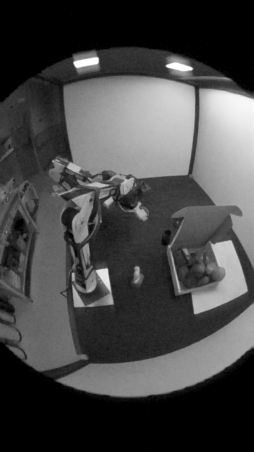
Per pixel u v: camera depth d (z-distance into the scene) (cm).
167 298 59.4
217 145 78.9
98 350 41.1
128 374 21.1
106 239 84.0
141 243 81.5
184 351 33.7
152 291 62.6
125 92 67.0
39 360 60.9
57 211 228.6
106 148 100.5
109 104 73.3
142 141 101.3
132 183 58.4
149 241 82.2
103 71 229.5
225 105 47.9
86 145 94.7
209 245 72.2
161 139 101.8
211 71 104.4
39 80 131.2
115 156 107.2
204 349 25.7
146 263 73.0
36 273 150.9
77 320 51.7
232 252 72.1
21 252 140.0
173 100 74.3
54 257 169.2
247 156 53.8
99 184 46.4
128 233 86.5
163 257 74.9
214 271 56.5
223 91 39.0
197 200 105.6
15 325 89.0
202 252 74.6
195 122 89.2
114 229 88.8
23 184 194.2
